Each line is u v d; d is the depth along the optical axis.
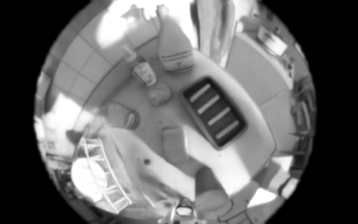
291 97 0.675
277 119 0.784
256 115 0.196
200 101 0.243
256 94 0.548
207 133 0.194
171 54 0.204
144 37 0.221
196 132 0.229
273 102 0.868
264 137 0.171
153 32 0.219
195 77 0.271
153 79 0.282
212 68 0.267
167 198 0.189
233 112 0.208
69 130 0.242
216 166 0.192
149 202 0.188
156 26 0.200
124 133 0.277
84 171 0.150
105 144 0.293
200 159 0.208
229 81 0.242
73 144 0.310
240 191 0.681
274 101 0.863
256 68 0.398
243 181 0.153
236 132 0.190
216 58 0.474
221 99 0.230
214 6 0.131
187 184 0.194
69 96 0.163
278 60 0.200
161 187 0.204
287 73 0.166
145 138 0.255
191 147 0.221
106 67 0.228
